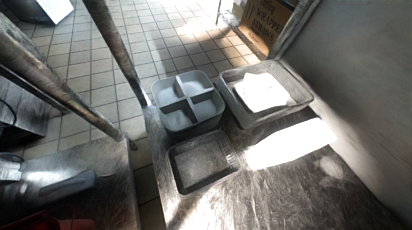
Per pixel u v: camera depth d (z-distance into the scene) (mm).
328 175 487
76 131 757
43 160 493
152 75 1018
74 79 950
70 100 307
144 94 524
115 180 474
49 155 503
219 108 467
